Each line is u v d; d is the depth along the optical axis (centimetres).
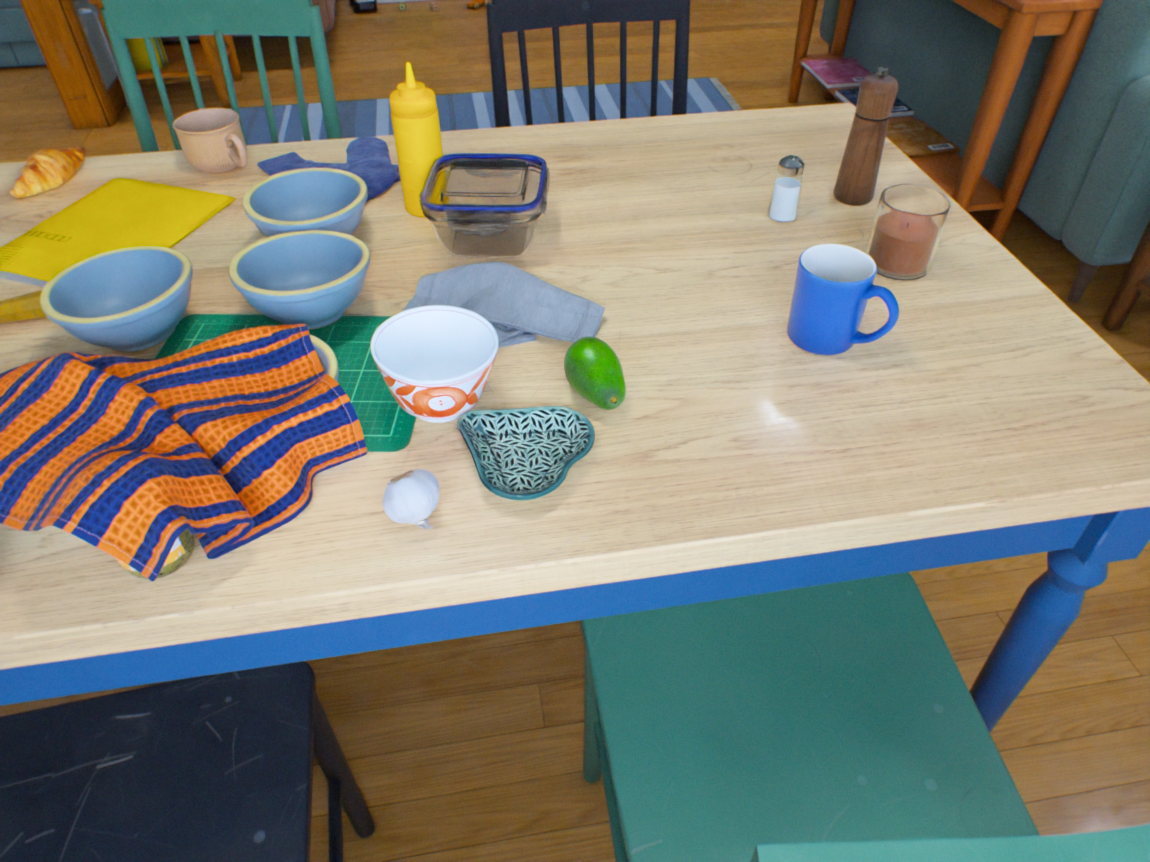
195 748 87.6
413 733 136.4
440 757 133.4
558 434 80.0
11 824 81.8
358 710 139.4
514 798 128.5
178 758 86.8
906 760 86.5
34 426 70.5
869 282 84.2
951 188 241.2
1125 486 75.8
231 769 85.9
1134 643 148.8
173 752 87.3
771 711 90.6
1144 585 158.3
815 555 81.7
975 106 252.4
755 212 113.7
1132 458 78.1
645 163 125.1
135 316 84.0
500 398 84.7
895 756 86.9
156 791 84.2
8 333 93.1
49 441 69.7
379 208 114.7
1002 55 204.9
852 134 110.1
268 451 70.8
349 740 135.5
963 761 86.5
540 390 85.6
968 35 251.6
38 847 80.2
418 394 76.0
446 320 83.8
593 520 72.5
